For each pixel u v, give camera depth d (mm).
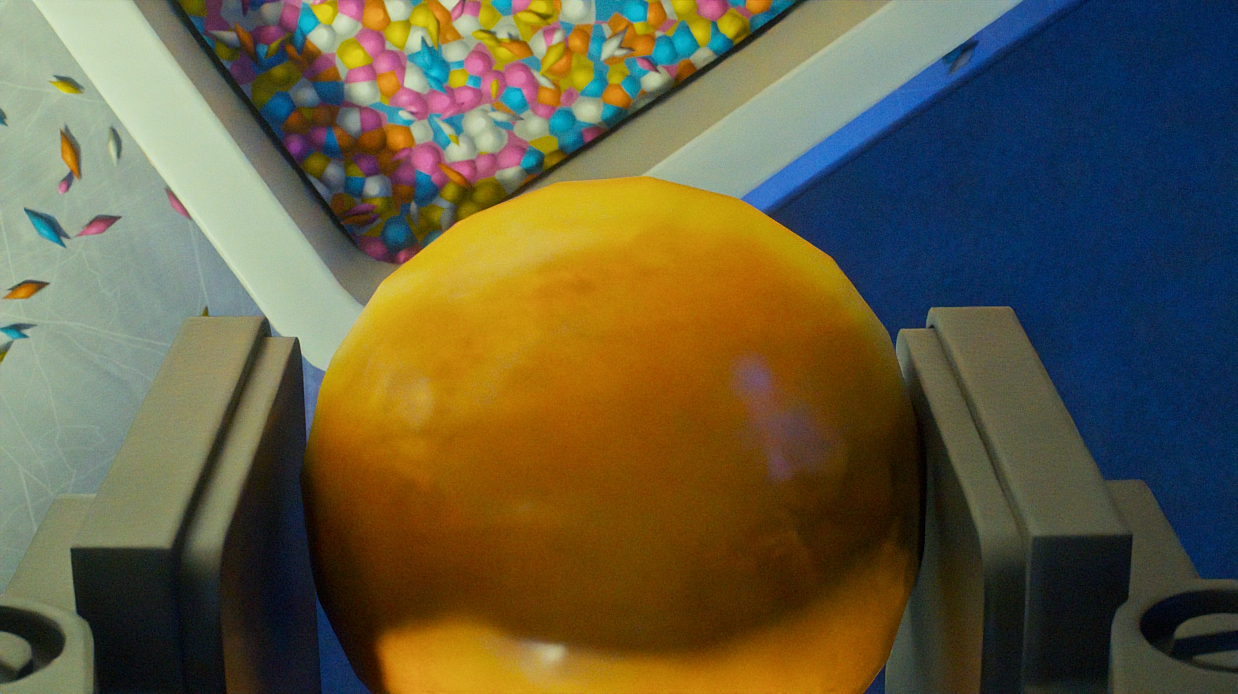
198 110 299
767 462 130
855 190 1305
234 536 124
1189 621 114
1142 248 1340
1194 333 1359
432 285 137
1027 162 1316
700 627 130
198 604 119
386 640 136
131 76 297
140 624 118
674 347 130
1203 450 1379
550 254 134
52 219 342
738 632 131
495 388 131
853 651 136
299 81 320
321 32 318
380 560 134
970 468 129
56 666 109
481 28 322
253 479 131
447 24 321
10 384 347
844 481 133
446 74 323
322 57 319
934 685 138
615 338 130
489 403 130
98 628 118
